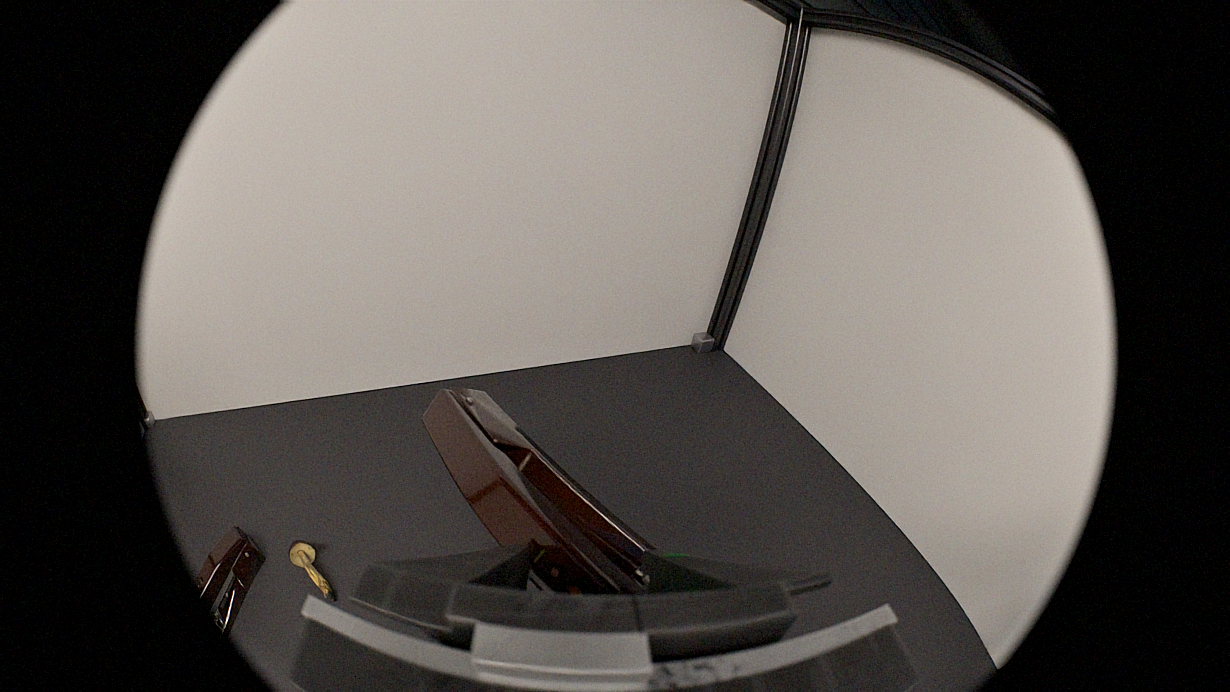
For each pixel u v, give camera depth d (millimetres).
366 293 373
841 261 455
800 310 533
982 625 182
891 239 380
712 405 557
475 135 338
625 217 484
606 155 420
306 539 242
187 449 193
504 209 404
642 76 373
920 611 267
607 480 413
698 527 378
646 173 458
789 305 550
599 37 321
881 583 316
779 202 531
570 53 323
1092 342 99
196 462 197
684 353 664
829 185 445
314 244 305
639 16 318
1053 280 166
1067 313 148
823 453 504
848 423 474
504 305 476
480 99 315
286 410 361
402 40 226
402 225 354
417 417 427
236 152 165
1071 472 118
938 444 344
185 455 182
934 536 332
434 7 216
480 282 442
